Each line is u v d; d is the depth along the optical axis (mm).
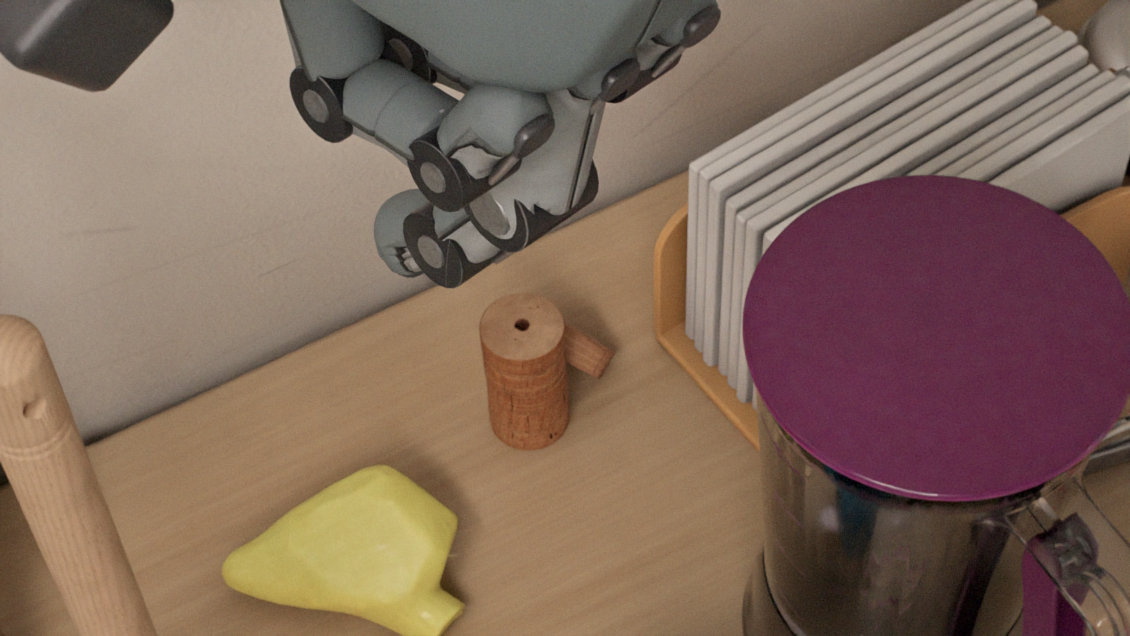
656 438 903
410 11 341
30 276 839
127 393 922
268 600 854
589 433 906
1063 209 865
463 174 366
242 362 946
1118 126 843
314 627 860
